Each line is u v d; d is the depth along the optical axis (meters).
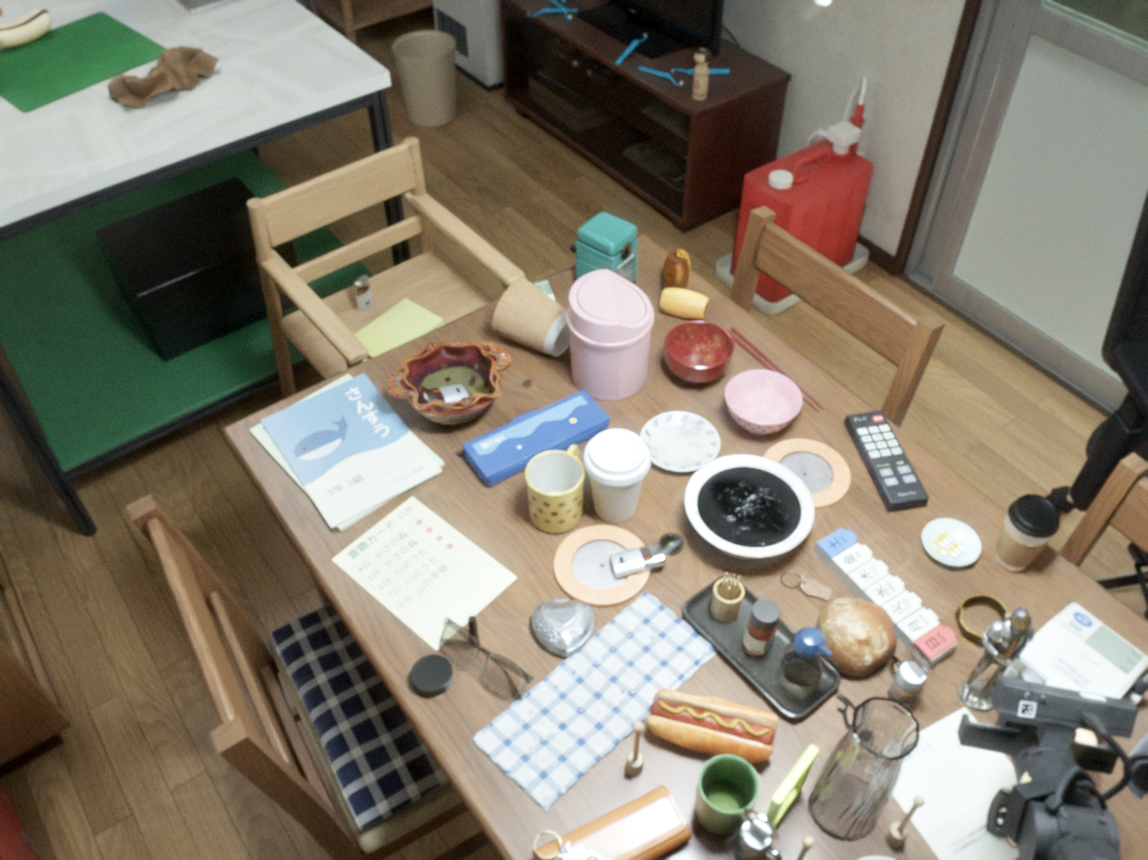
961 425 2.442
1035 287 2.513
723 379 1.560
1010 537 1.256
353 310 1.960
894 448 1.427
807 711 1.153
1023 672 1.121
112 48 2.058
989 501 1.386
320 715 1.419
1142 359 1.564
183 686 1.961
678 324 1.651
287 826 1.766
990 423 2.447
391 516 1.375
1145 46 2.026
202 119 1.848
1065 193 2.318
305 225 1.822
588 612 1.237
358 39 3.933
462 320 1.662
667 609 1.264
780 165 2.646
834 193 2.599
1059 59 2.175
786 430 1.483
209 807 1.790
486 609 1.271
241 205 2.370
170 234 2.292
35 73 1.988
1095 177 2.234
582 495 1.330
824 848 1.056
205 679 1.072
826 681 1.189
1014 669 1.167
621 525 1.363
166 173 1.817
